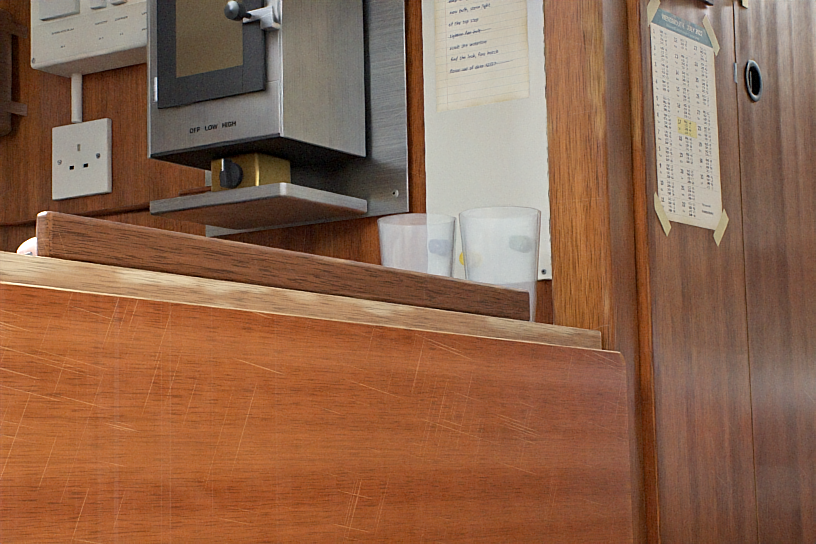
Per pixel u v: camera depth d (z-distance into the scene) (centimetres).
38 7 192.8
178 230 186.5
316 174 174.8
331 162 173.9
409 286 124.2
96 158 193.1
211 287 104.8
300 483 107.5
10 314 88.5
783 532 180.4
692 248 167.6
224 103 164.0
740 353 175.2
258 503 103.9
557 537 134.4
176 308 99.2
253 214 169.1
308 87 163.6
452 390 123.4
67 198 195.7
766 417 179.5
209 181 182.8
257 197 160.7
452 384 123.5
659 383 154.1
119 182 192.1
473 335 126.6
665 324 161.0
